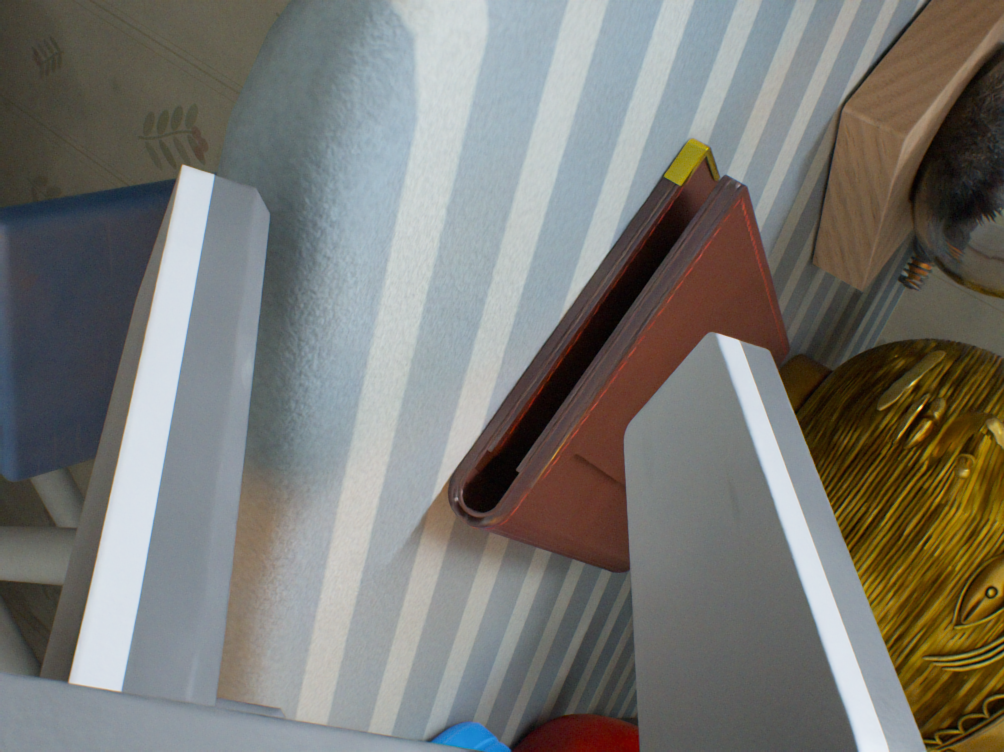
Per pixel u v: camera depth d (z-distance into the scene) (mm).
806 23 202
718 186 184
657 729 117
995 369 323
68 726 55
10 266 203
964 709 305
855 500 303
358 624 190
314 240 125
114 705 57
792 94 217
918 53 247
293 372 136
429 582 207
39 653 1342
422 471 177
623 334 183
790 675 101
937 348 331
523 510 188
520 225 157
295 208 124
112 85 874
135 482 80
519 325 175
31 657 639
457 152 133
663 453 131
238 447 88
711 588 115
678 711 115
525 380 187
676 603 120
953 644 297
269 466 146
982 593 289
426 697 245
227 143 128
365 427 153
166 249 99
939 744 317
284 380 137
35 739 54
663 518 127
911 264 418
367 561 179
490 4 124
